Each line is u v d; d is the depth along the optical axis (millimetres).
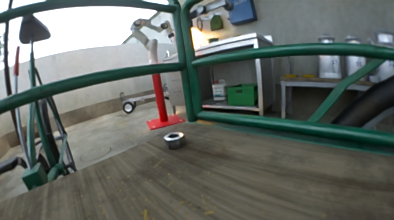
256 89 1410
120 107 3619
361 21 572
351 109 152
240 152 187
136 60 3749
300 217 76
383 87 94
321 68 893
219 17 1723
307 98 1335
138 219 104
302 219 74
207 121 337
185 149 221
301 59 1255
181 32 291
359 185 70
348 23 704
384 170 61
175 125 1745
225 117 276
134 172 176
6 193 530
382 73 448
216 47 1420
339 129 136
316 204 80
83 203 120
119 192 139
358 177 79
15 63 215
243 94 1429
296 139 186
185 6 254
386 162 66
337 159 116
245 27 1589
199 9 251
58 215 97
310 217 72
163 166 183
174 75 1986
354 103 148
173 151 220
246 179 135
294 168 130
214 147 213
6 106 101
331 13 801
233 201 112
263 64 1261
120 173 175
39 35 410
